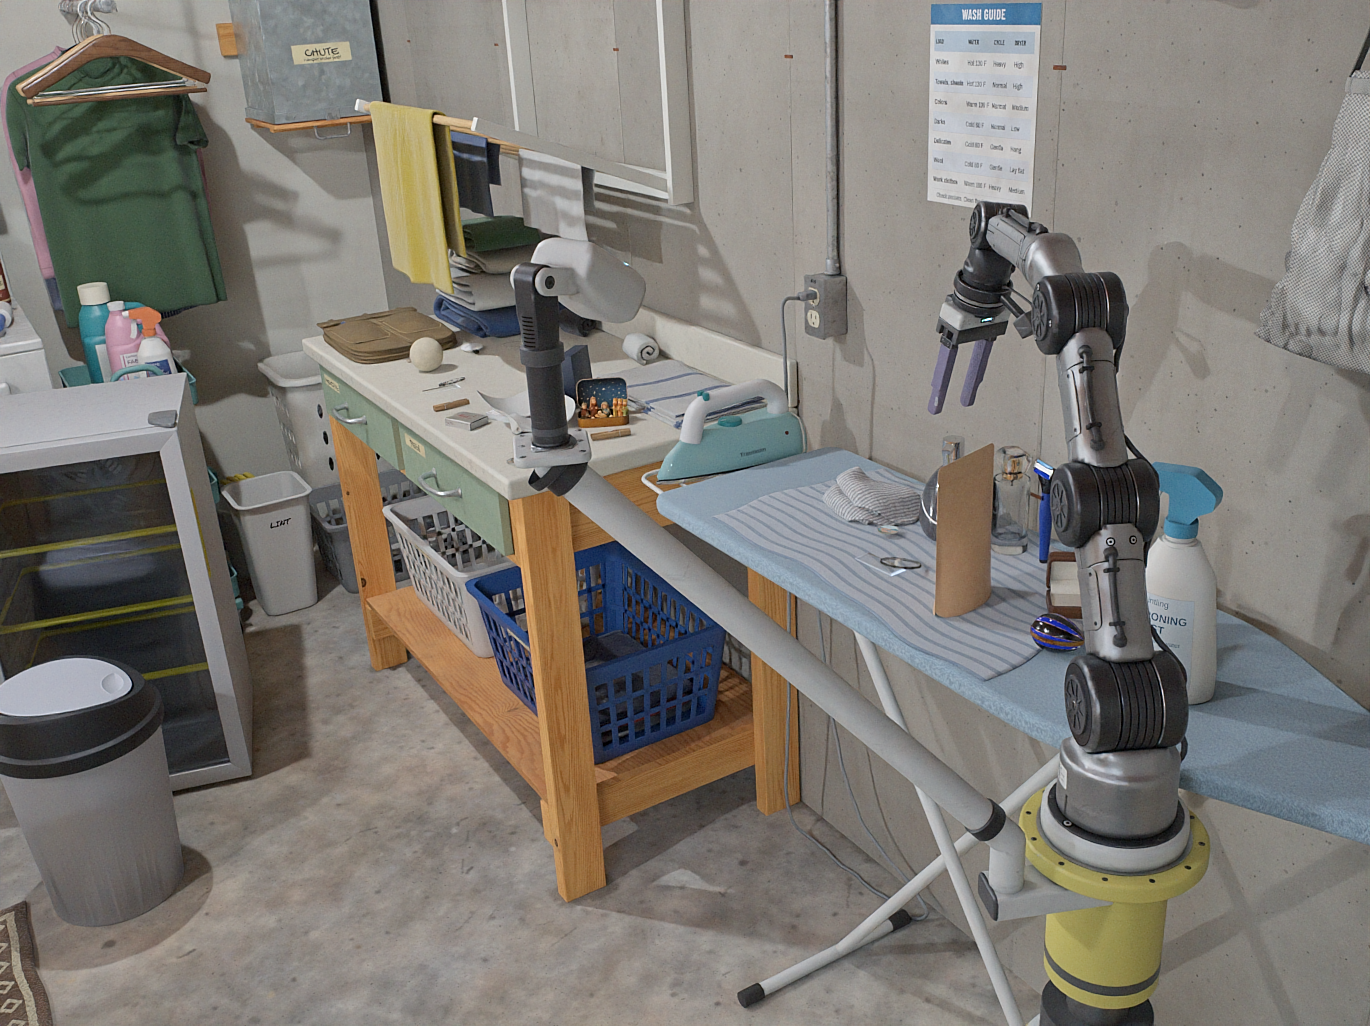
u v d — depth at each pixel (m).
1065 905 1.206
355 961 2.399
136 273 3.619
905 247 2.049
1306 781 1.267
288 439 4.143
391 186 2.781
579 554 2.952
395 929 2.475
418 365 2.741
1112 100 1.640
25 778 2.352
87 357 3.511
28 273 3.796
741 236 2.442
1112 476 1.179
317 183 4.152
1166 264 1.632
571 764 2.418
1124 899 1.171
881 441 2.228
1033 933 2.207
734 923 2.439
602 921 2.464
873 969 2.309
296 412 3.981
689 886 2.545
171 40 3.805
